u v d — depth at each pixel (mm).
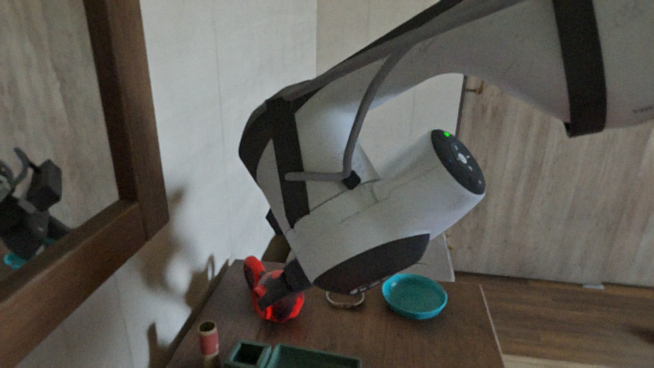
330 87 331
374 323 650
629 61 228
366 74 317
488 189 2002
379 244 308
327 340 615
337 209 313
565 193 1954
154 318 555
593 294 2061
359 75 319
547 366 1634
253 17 850
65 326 394
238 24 771
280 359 574
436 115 1609
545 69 252
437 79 1558
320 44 1573
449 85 1560
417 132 1645
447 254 1062
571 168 1907
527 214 2021
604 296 2048
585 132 270
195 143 634
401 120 1636
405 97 1600
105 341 456
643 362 1666
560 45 241
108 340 461
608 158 1866
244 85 829
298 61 1297
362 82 321
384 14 1501
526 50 256
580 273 2097
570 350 1715
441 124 1619
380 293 719
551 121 1842
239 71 795
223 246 786
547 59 249
